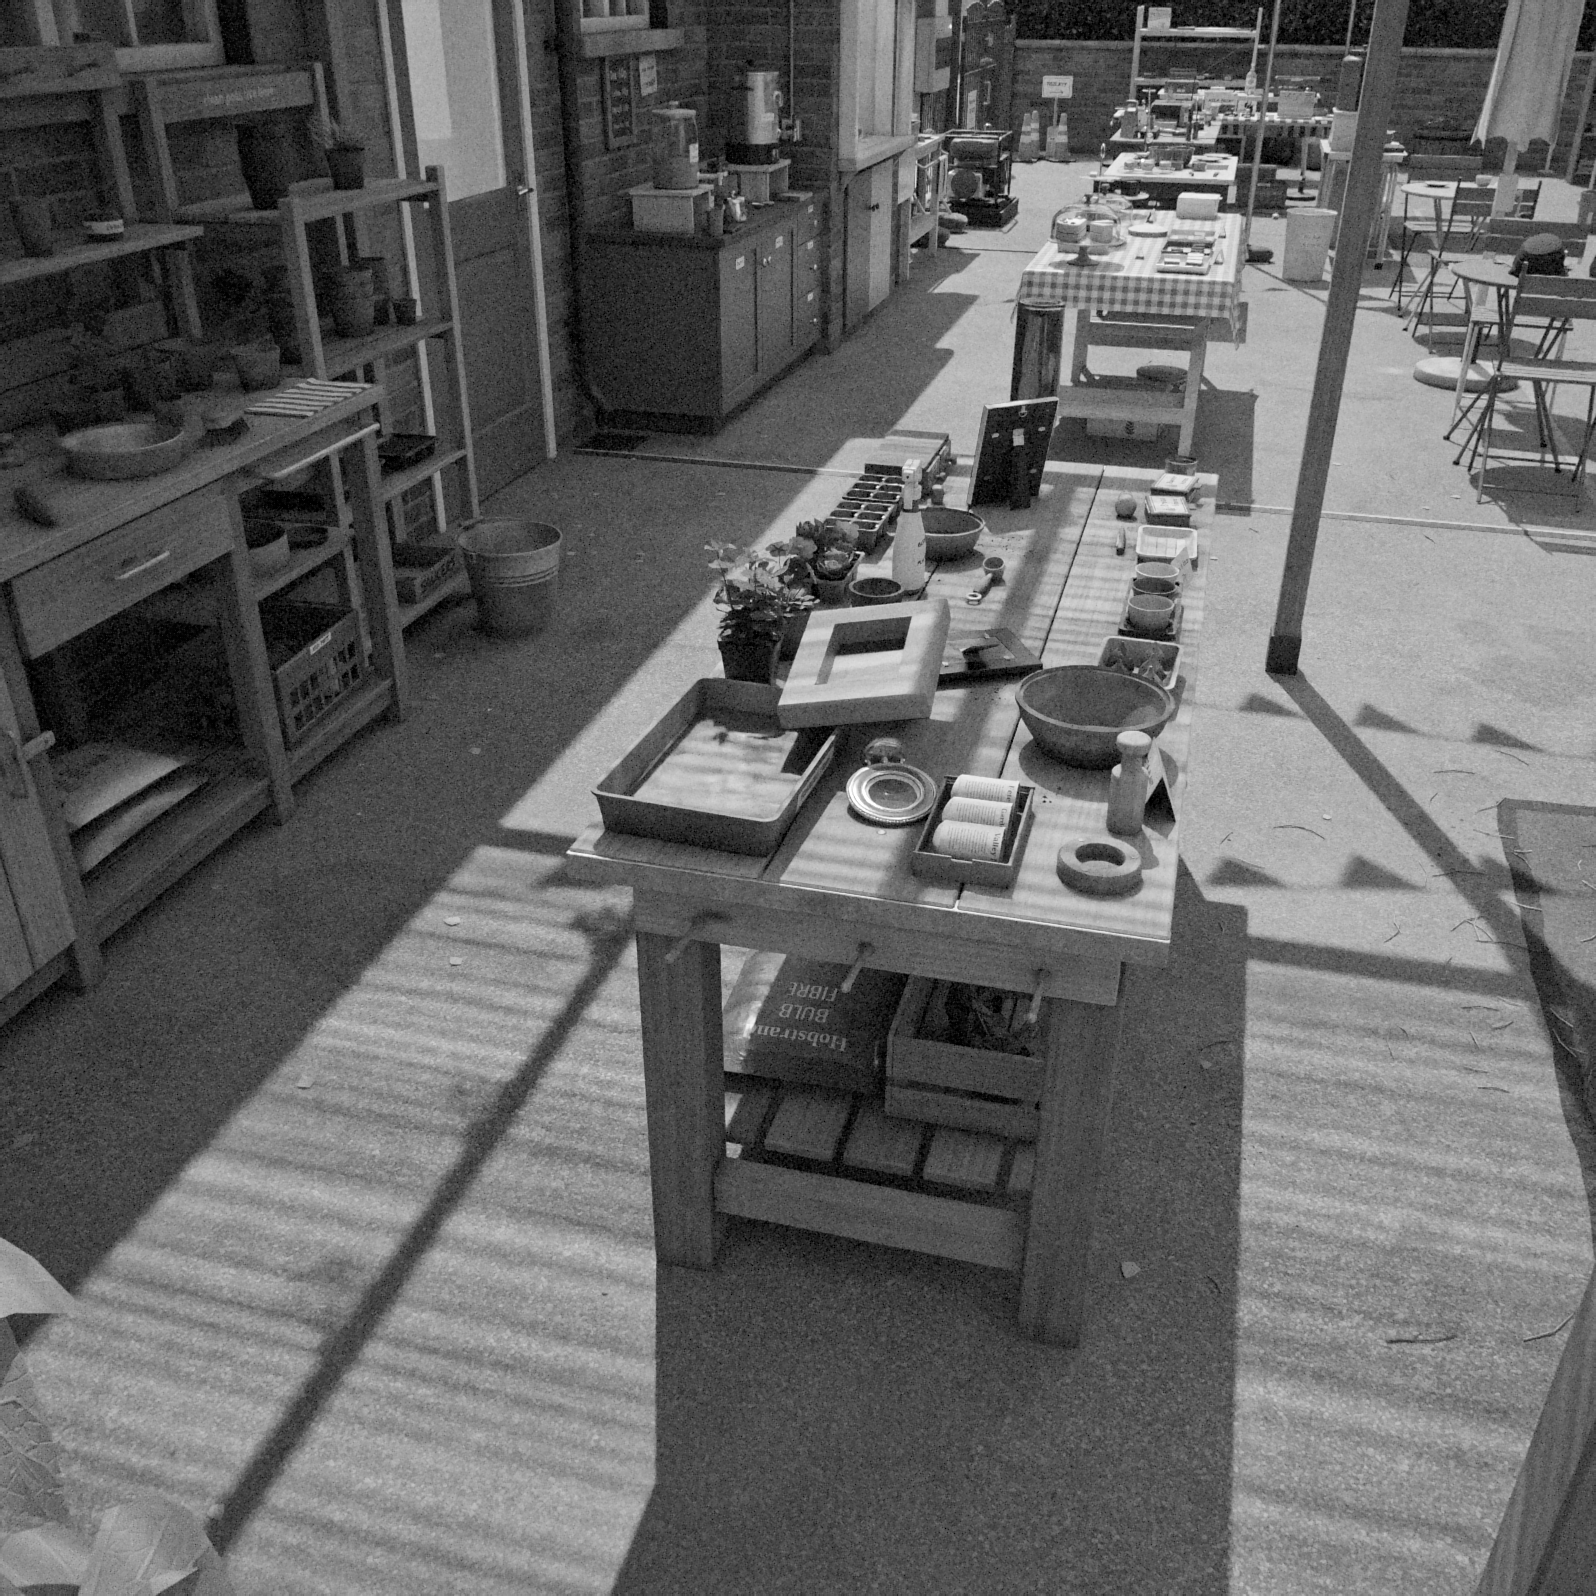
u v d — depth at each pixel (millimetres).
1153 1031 2784
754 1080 2345
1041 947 1713
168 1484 1936
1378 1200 2402
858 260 7912
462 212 5094
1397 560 5040
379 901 3156
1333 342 3781
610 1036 2761
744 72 6630
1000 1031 2167
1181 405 6099
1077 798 1948
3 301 3229
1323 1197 2408
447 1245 2306
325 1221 2348
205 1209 2368
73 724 3462
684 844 1839
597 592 4731
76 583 2663
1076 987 1820
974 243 10909
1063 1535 1882
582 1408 2045
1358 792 3604
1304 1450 1993
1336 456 6128
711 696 2134
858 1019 2389
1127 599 2472
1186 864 3308
